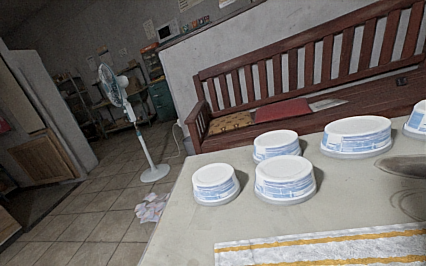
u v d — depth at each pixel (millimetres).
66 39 4669
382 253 231
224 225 349
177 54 1941
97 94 5230
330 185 344
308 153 443
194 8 3703
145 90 4567
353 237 255
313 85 1723
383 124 360
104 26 4290
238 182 419
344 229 272
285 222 312
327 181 354
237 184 407
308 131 1373
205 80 2000
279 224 312
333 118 1302
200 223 374
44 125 2597
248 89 1880
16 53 2491
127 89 4285
